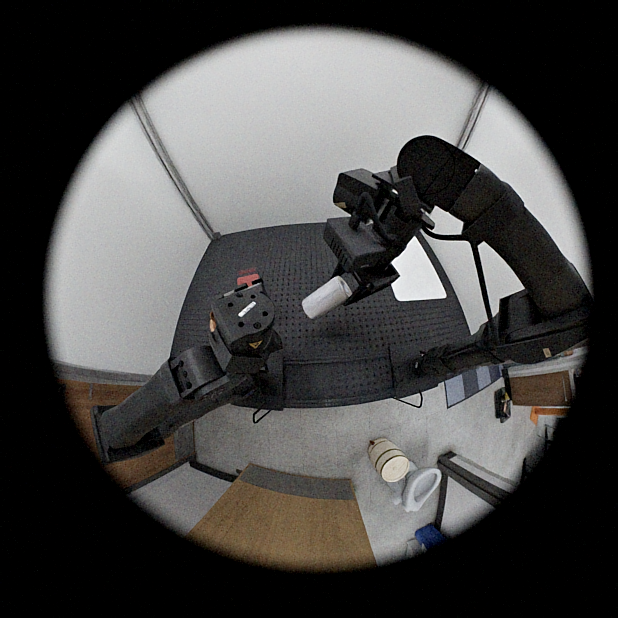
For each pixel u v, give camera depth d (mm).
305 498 456
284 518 275
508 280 267
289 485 566
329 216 741
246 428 898
